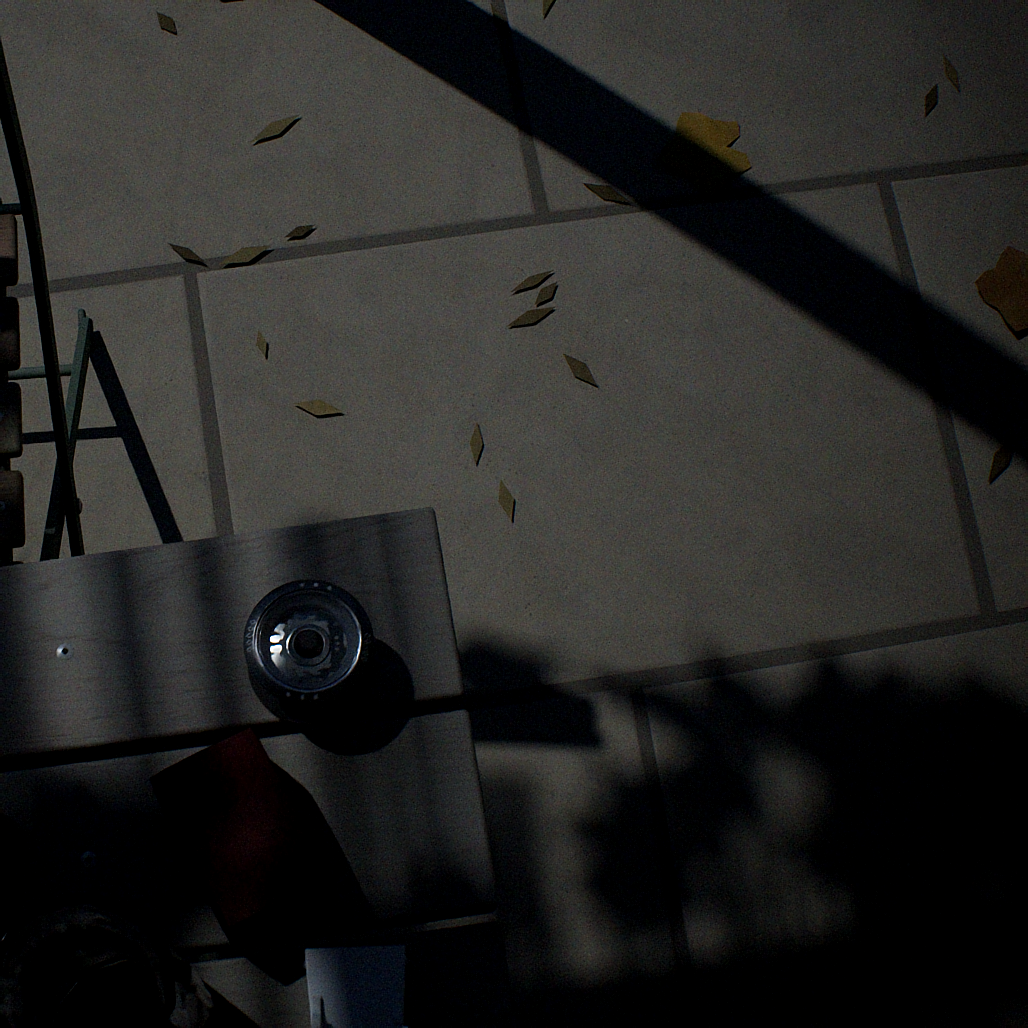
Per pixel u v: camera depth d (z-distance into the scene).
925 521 1.799
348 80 1.973
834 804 1.721
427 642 1.026
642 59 1.964
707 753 1.744
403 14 1.994
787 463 1.824
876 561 1.790
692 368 1.858
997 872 1.691
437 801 1.000
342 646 0.994
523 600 1.797
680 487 1.822
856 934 1.683
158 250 1.926
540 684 1.773
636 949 1.691
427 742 1.009
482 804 0.999
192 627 1.035
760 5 1.977
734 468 1.825
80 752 1.026
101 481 1.854
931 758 1.728
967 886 1.689
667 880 1.711
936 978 1.665
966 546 1.789
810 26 1.967
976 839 1.702
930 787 1.720
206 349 1.892
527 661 1.780
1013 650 1.754
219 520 1.838
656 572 1.799
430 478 1.838
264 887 0.940
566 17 1.983
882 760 1.731
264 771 0.958
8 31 2.012
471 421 1.853
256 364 1.882
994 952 1.669
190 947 0.984
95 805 1.008
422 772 1.005
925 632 1.767
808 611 1.779
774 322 1.868
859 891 1.695
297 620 0.999
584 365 1.861
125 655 1.032
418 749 1.009
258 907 0.937
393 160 1.943
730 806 1.727
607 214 1.914
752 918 1.694
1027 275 1.865
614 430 1.843
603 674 1.772
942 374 1.844
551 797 1.738
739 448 1.831
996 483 1.806
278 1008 0.971
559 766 1.746
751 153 1.925
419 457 1.845
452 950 0.975
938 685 1.749
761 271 1.885
